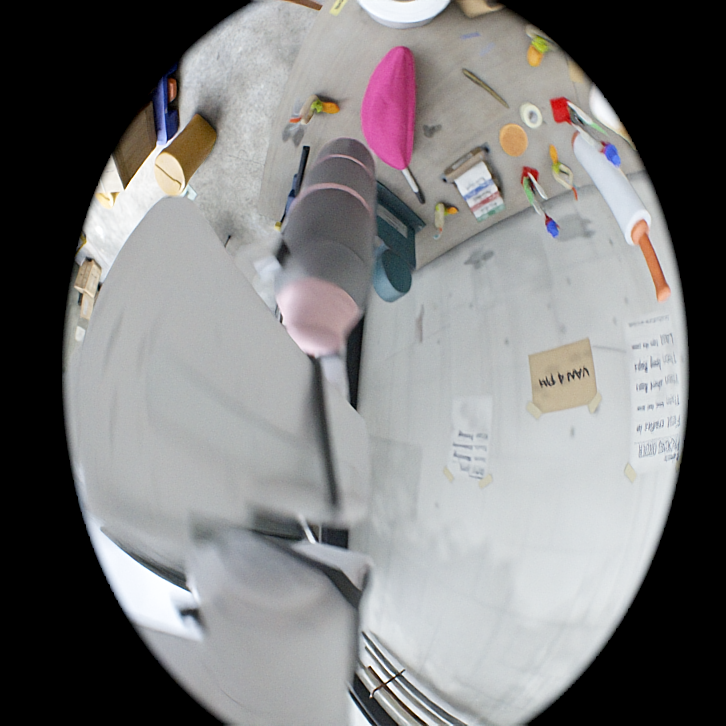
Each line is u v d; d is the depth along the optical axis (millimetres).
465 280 582
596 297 190
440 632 340
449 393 587
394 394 821
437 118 237
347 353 1074
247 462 53
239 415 53
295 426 80
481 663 165
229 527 1206
